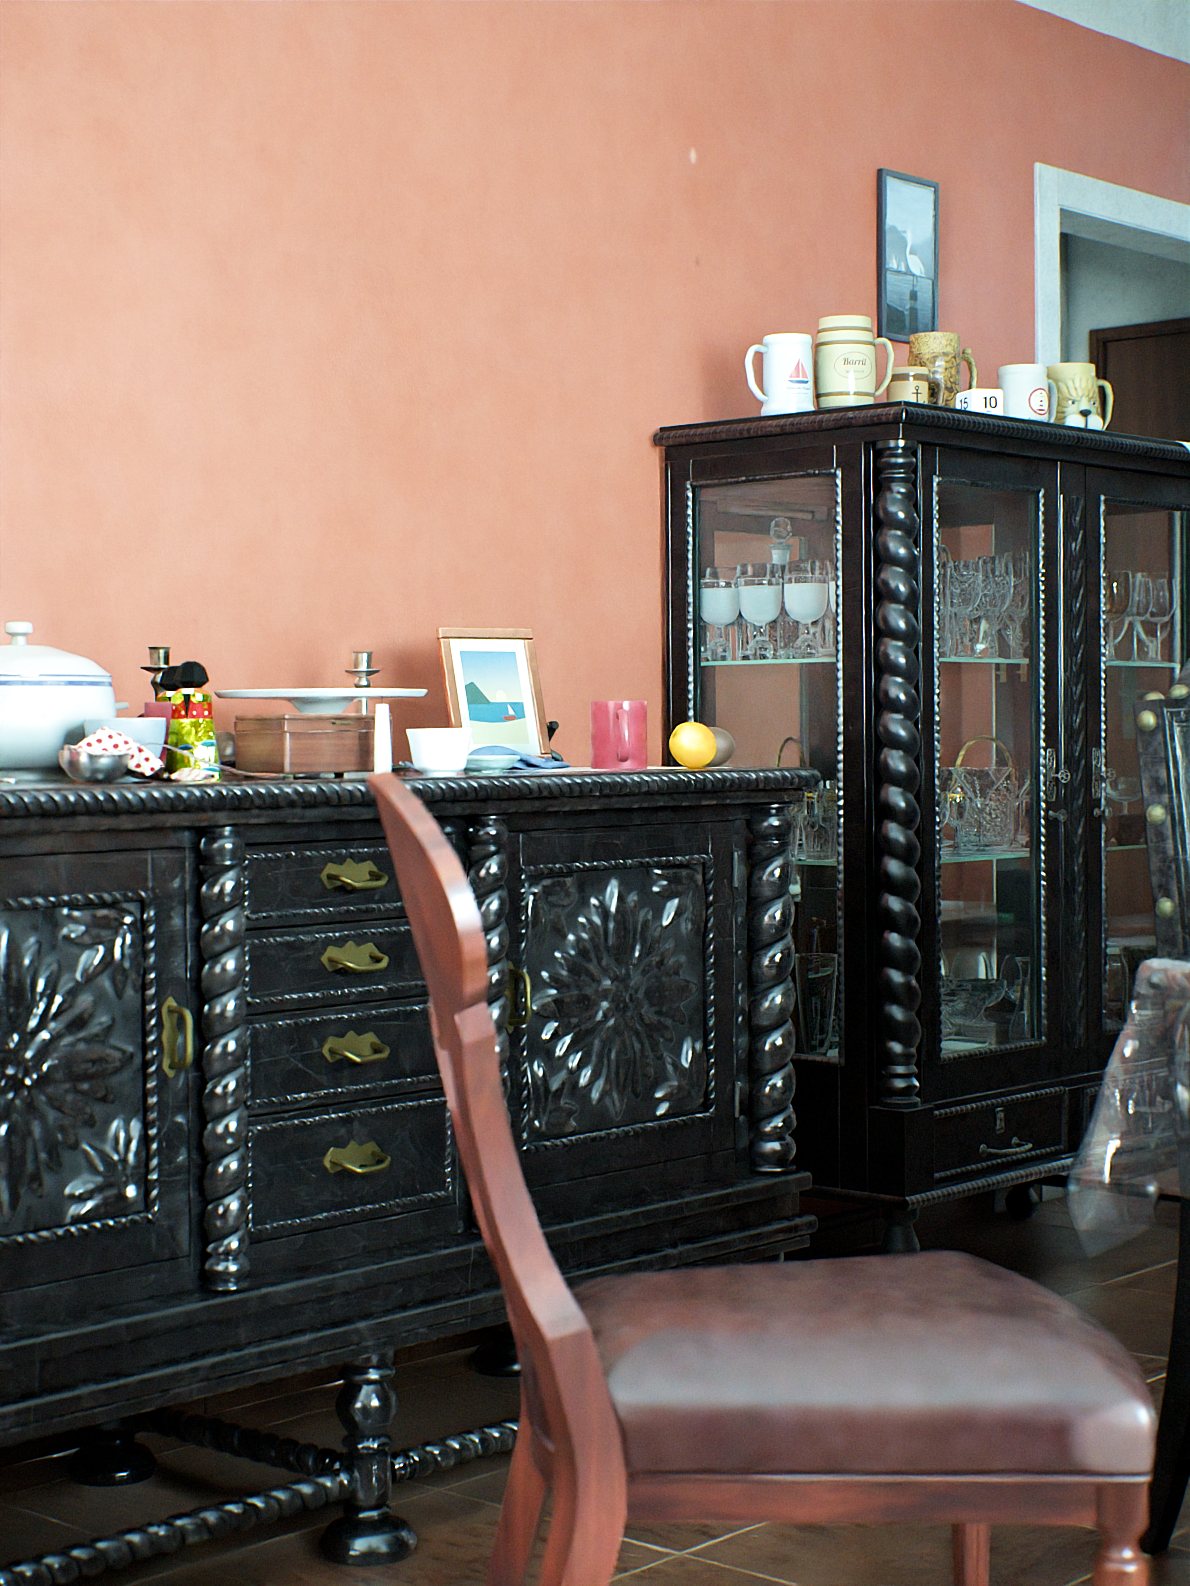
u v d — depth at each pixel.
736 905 3.804
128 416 3.771
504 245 4.344
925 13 5.233
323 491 4.051
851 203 5.056
